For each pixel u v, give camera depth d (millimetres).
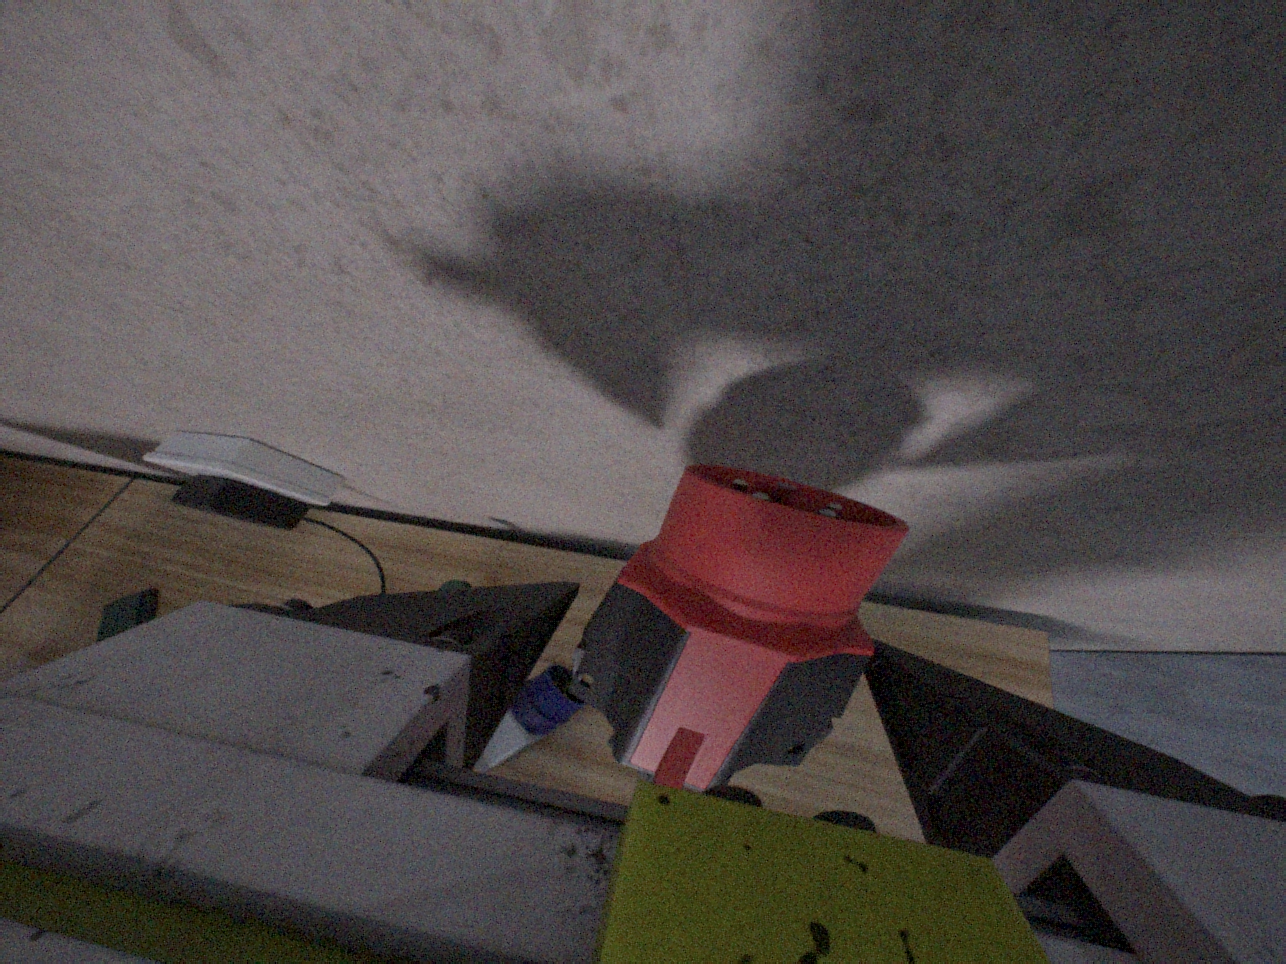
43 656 505
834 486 176
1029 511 162
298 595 481
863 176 63
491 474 265
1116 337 81
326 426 237
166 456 303
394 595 86
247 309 134
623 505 273
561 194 76
